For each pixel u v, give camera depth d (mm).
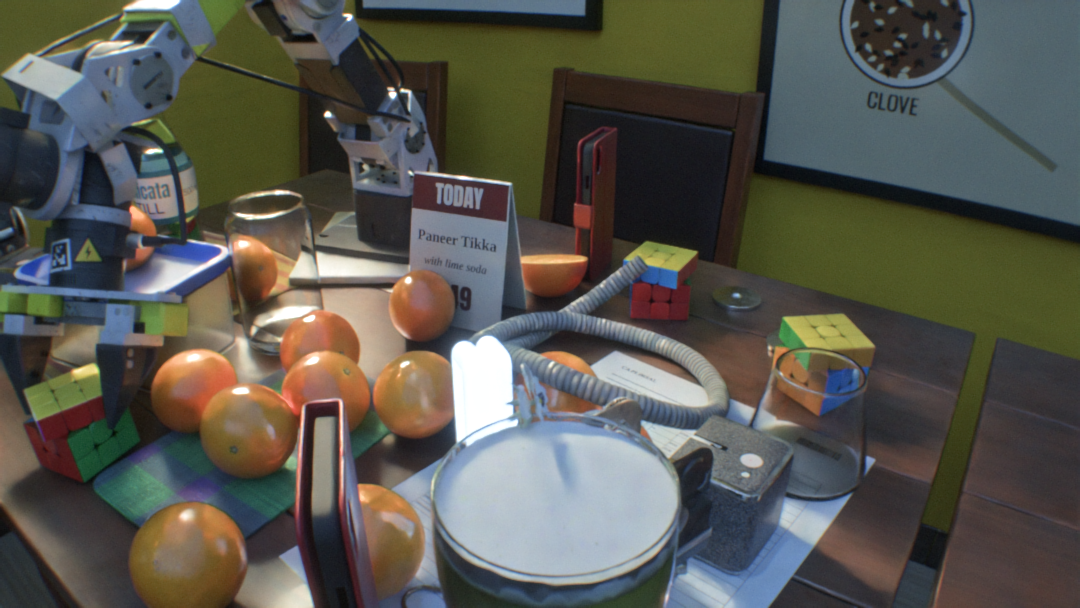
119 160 477
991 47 971
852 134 1146
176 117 1530
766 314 706
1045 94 948
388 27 1697
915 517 445
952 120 1043
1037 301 1074
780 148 1230
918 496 463
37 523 433
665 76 1330
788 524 445
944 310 1175
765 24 1161
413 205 674
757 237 1340
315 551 265
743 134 1164
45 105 463
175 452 505
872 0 1049
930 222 1139
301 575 407
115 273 490
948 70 1020
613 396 464
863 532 435
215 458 455
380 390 508
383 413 505
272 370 613
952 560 409
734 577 407
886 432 529
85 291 470
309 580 248
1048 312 1068
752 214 1329
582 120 1351
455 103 1660
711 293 750
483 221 648
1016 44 948
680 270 667
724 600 391
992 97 995
